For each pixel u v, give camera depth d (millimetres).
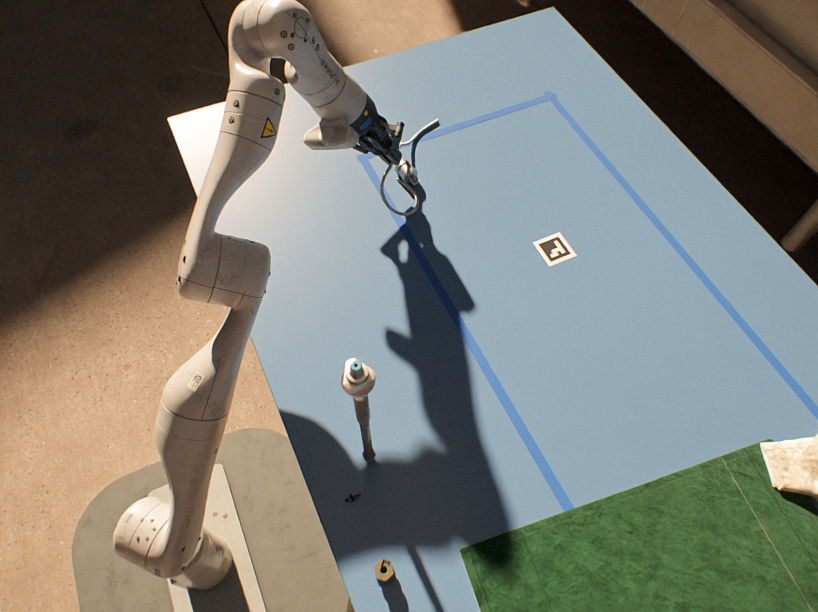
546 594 752
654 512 805
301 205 1060
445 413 872
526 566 768
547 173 1110
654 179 1108
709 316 963
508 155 1130
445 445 848
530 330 943
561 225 1049
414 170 1073
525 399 885
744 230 1052
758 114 1612
